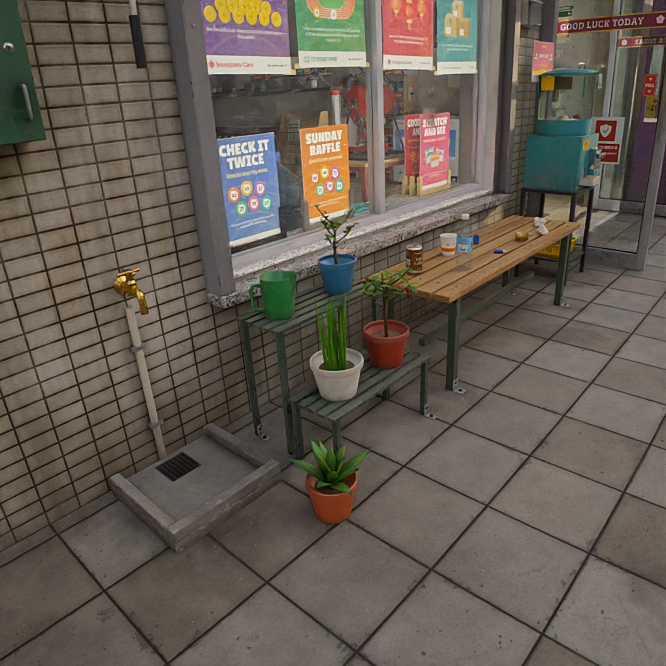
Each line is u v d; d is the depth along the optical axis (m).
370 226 2.430
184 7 1.406
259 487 1.634
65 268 1.430
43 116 1.294
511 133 2.983
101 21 1.336
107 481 1.685
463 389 2.154
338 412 1.622
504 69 2.915
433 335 2.254
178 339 1.762
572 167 2.925
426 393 1.975
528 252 2.355
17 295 1.353
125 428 1.690
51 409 1.493
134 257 1.574
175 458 1.784
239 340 1.962
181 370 1.800
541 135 3.016
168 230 1.637
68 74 1.311
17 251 1.328
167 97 1.526
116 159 1.461
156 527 1.495
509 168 3.065
